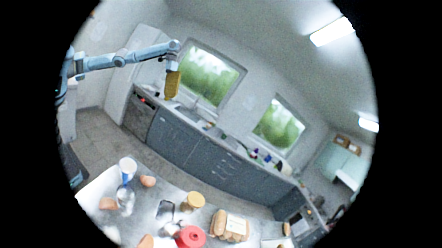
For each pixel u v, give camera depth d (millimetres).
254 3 775
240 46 1884
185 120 1558
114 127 1537
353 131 1122
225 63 2125
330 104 1367
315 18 471
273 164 2142
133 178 430
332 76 879
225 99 2243
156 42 1393
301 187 1710
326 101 1420
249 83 2010
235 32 1608
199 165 1727
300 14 556
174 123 1617
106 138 1231
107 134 1301
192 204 399
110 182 313
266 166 1783
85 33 513
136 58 495
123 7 782
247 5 859
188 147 1676
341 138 1417
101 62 409
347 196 730
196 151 1681
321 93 1386
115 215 208
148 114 1585
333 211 809
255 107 2085
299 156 2224
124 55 465
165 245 222
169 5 1477
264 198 1829
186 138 1649
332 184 1241
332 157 1438
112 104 1532
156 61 1724
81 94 954
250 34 1425
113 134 1408
